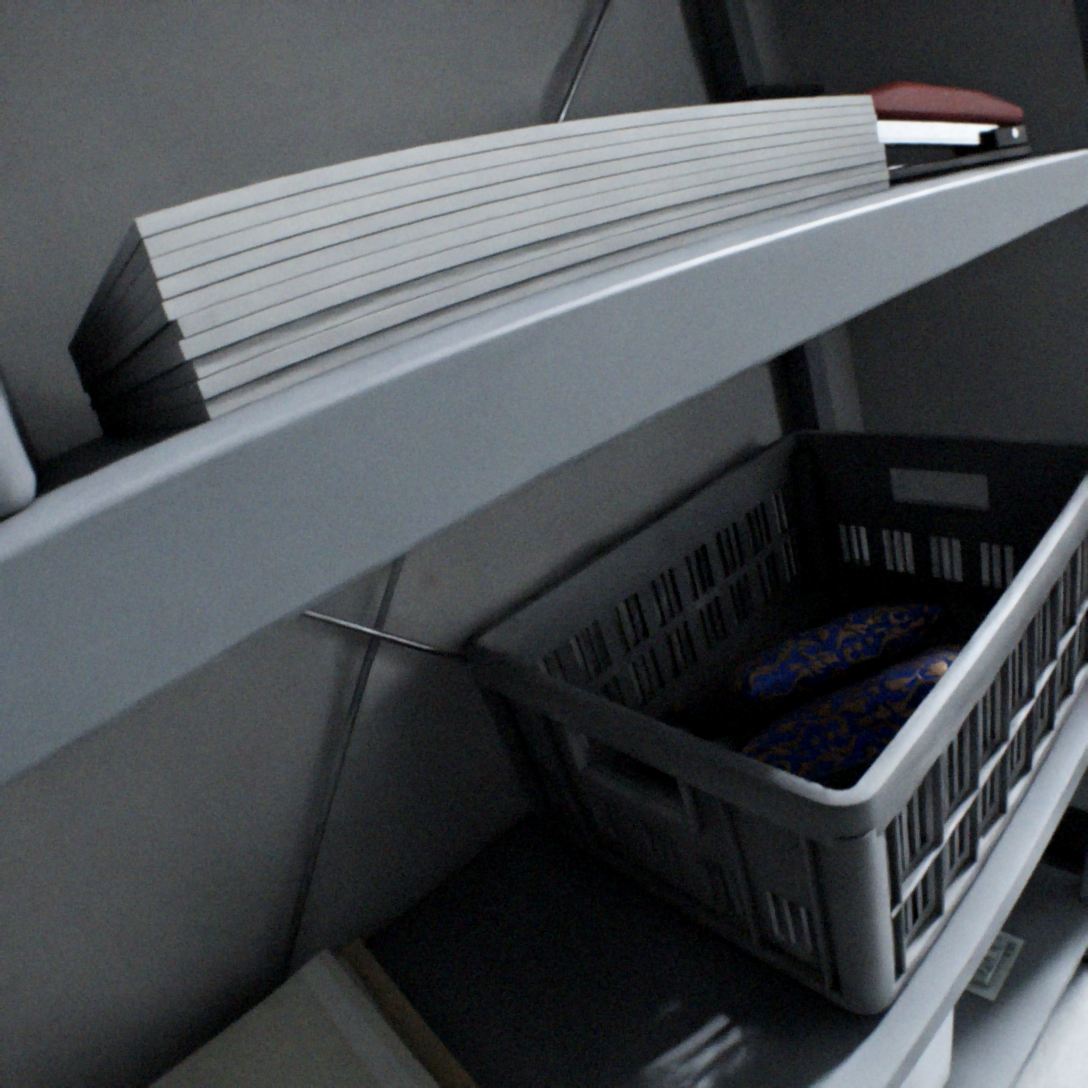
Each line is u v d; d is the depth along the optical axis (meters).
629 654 0.588
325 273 0.146
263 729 0.443
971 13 0.540
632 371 0.140
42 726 0.083
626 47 0.546
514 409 0.124
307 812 0.470
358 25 0.406
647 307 0.141
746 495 0.657
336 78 0.405
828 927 0.336
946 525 0.620
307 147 0.403
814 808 0.287
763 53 0.654
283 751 0.454
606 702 0.388
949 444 0.581
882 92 0.319
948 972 0.360
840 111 0.268
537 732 0.478
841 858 0.291
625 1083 0.357
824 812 0.284
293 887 0.468
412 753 0.518
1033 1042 0.611
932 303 0.715
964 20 0.547
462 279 0.169
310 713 0.463
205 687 0.416
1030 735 0.426
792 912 0.416
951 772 0.356
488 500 0.124
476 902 0.506
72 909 0.371
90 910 0.379
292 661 0.451
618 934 0.450
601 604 0.561
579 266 0.192
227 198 0.131
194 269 0.129
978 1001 0.671
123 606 0.088
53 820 0.362
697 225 0.220
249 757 0.439
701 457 0.672
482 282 0.173
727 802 0.344
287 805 0.459
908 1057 0.330
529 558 0.563
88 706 0.086
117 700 0.089
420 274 0.161
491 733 0.562
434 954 0.470
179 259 0.127
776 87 0.417
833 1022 0.356
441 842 0.545
